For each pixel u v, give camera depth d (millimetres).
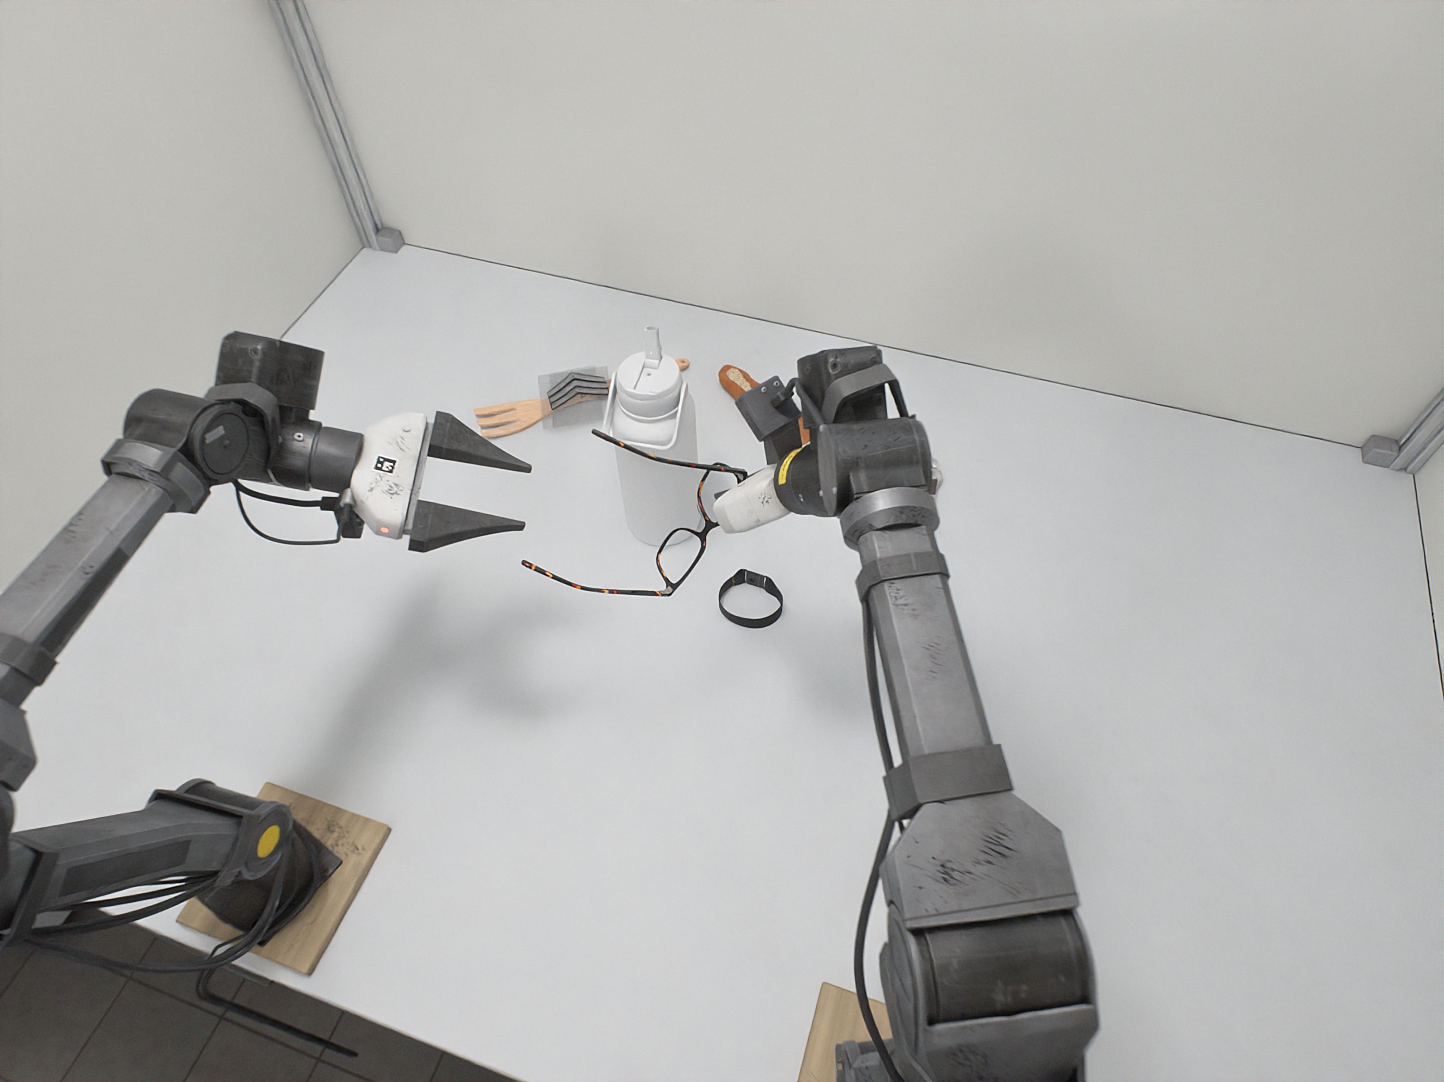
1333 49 851
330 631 1031
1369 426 1145
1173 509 1118
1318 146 918
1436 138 879
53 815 910
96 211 1004
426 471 1170
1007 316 1192
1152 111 943
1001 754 441
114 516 571
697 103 1101
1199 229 1022
